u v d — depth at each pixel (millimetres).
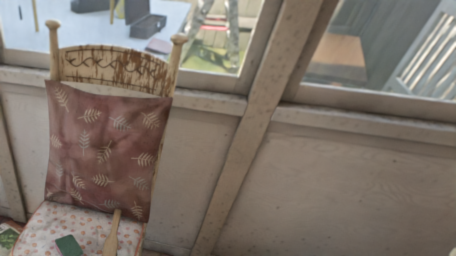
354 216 1204
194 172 1267
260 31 900
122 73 926
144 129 923
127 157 953
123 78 934
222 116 1070
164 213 1473
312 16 808
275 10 858
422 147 965
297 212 1264
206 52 1009
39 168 1496
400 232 1198
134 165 972
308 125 992
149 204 1066
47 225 1086
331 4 818
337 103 974
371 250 1293
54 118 996
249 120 1037
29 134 1368
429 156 983
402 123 921
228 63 1014
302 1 793
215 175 1249
